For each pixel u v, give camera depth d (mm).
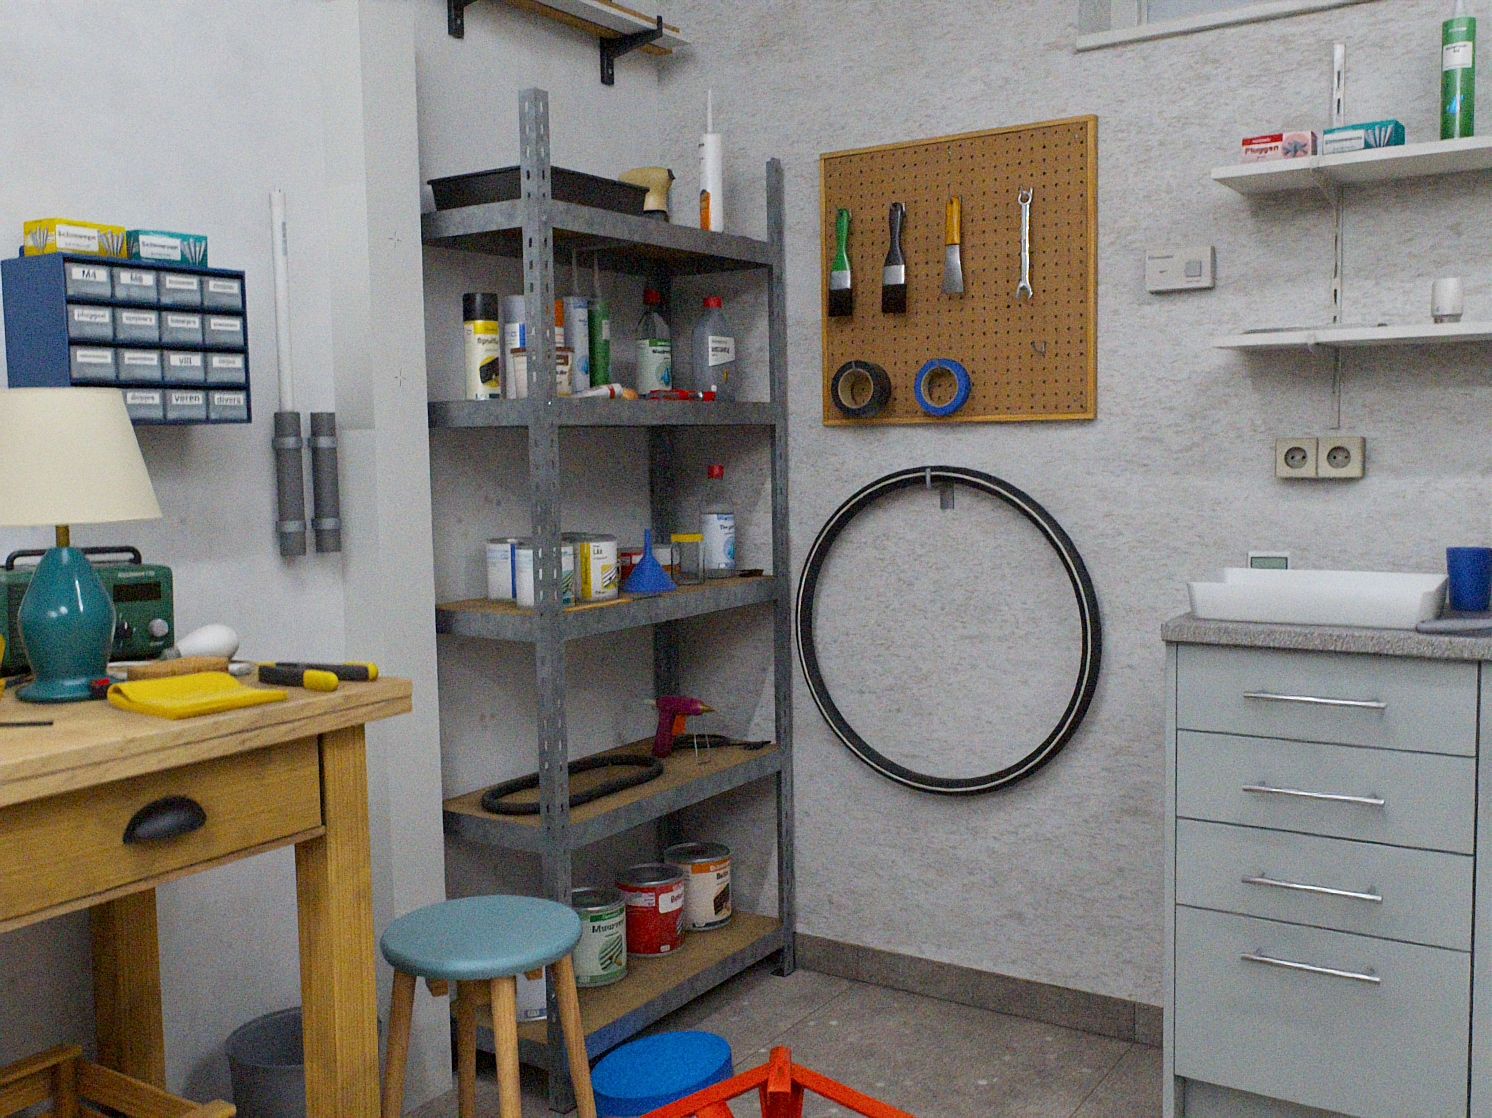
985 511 2880
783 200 3084
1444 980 2073
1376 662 2090
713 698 3294
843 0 2965
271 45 2357
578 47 3008
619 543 3177
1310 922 2172
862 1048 2784
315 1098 1829
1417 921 2087
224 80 2283
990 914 2945
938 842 2999
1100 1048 2763
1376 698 2091
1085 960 2837
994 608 2886
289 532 2366
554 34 2944
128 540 2165
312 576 2461
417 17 2625
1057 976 2873
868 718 3069
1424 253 2399
